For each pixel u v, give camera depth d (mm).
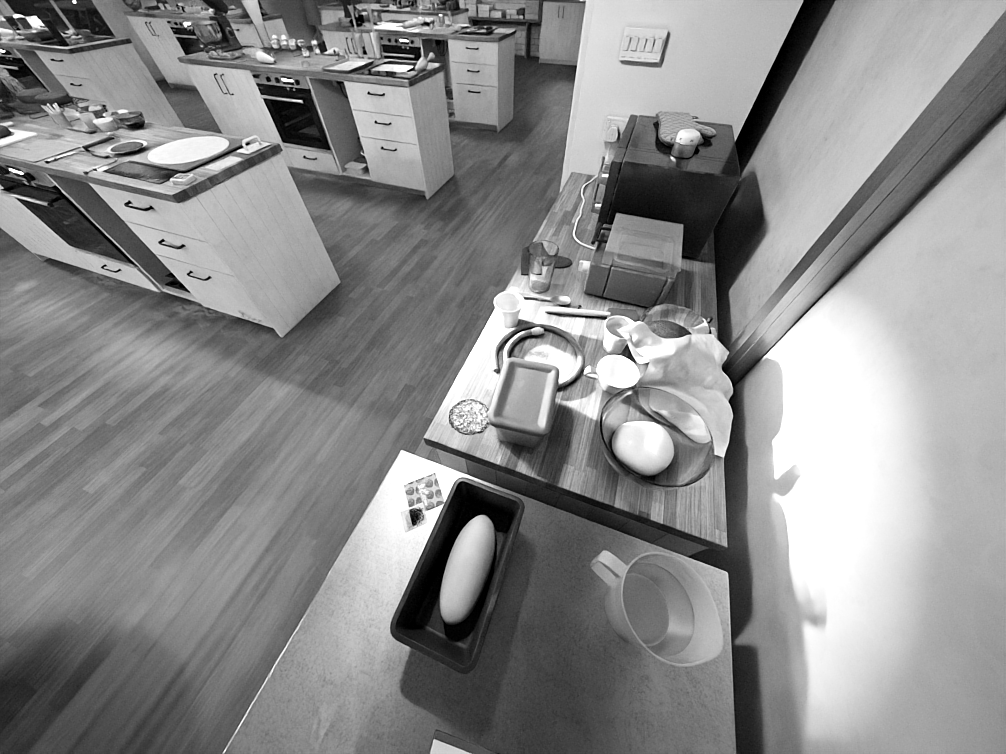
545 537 608
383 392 1900
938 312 456
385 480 672
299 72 2812
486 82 4084
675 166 961
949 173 502
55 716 1107
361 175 3430
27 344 2125
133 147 1694
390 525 620
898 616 404
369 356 2065
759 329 807
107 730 1087
